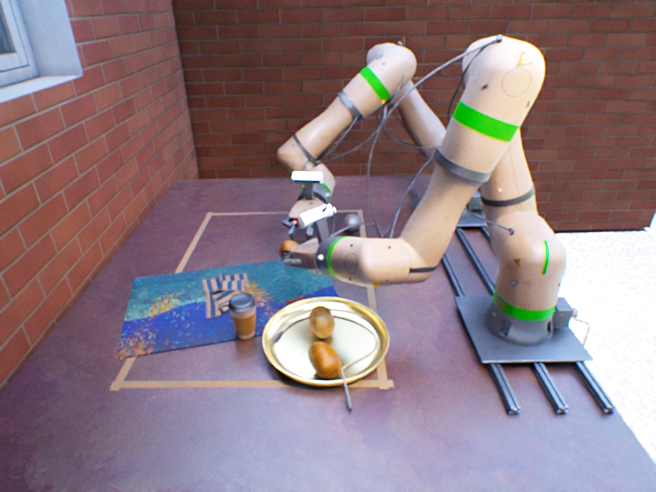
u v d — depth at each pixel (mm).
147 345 1089
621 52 2596
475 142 836
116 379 996
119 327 1158
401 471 790
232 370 1016
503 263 1008
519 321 1016
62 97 1340
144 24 2015
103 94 1605
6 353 1070
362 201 1858
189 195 1951
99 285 1334
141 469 801
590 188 3010
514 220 1051
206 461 814
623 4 2474
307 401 933
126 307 1234
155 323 1164
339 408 915
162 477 787
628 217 3124
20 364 1119
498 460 804
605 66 2632
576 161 2915
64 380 996
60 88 1330
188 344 1090
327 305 1197
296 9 2451
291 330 1123
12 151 1111
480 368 1007
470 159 854
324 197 1435
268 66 2590
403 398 935
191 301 1248
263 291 1285
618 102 2736
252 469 798
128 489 768
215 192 1976
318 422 886
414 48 2562
